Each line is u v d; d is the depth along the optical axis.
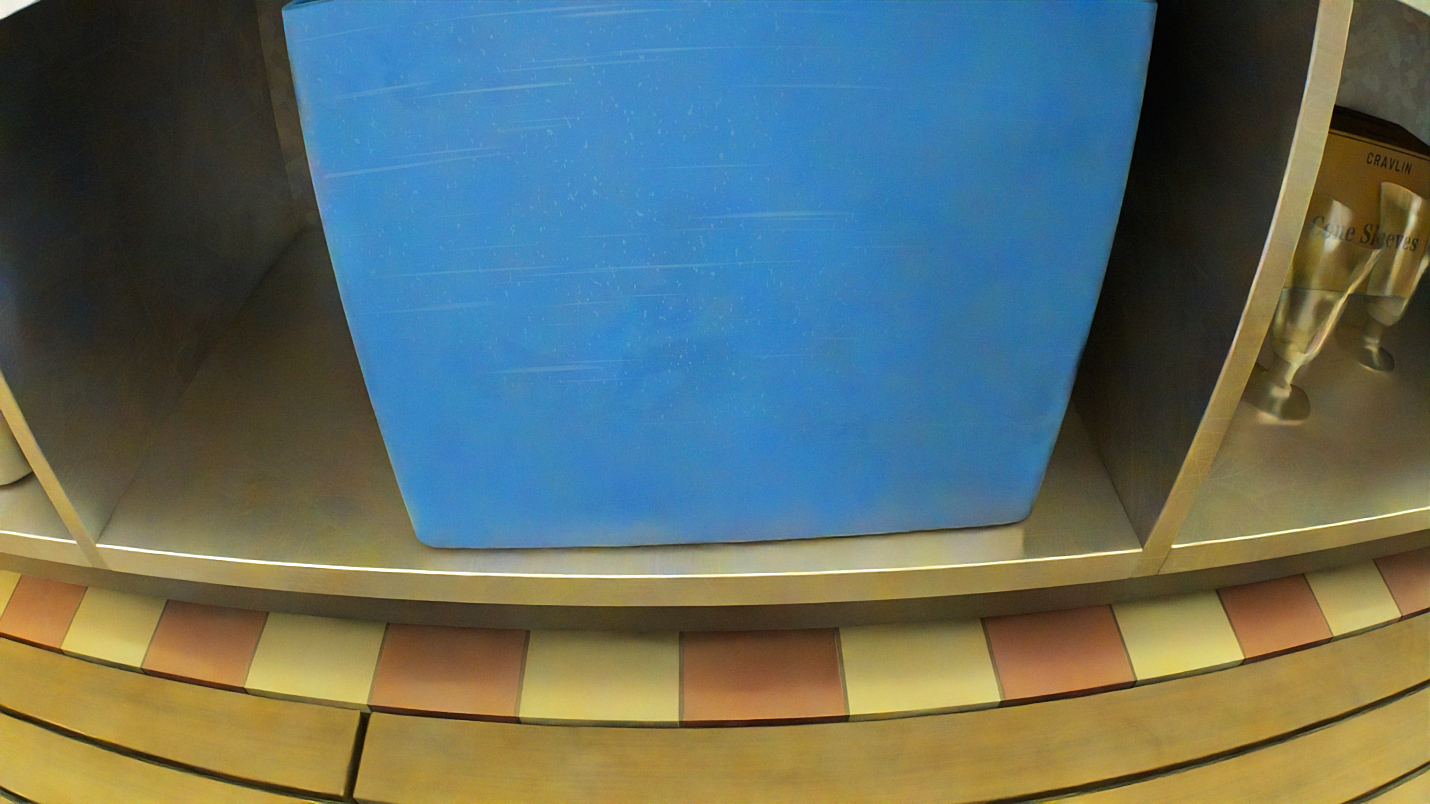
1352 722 0.417
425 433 0.364
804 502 0.402
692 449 0.377
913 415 0.371
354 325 0.327
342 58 0.254
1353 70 0.594
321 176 0.283
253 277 0.631
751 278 0.323
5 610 0.488
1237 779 0.405
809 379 0.356
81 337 0.396
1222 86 0.304
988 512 0.416
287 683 0.479
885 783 0.437
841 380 0.357
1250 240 0.300
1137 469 0.419
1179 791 0.407
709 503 0.399
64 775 0.386
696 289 0.325
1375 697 0.427
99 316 0.415
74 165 0.372
